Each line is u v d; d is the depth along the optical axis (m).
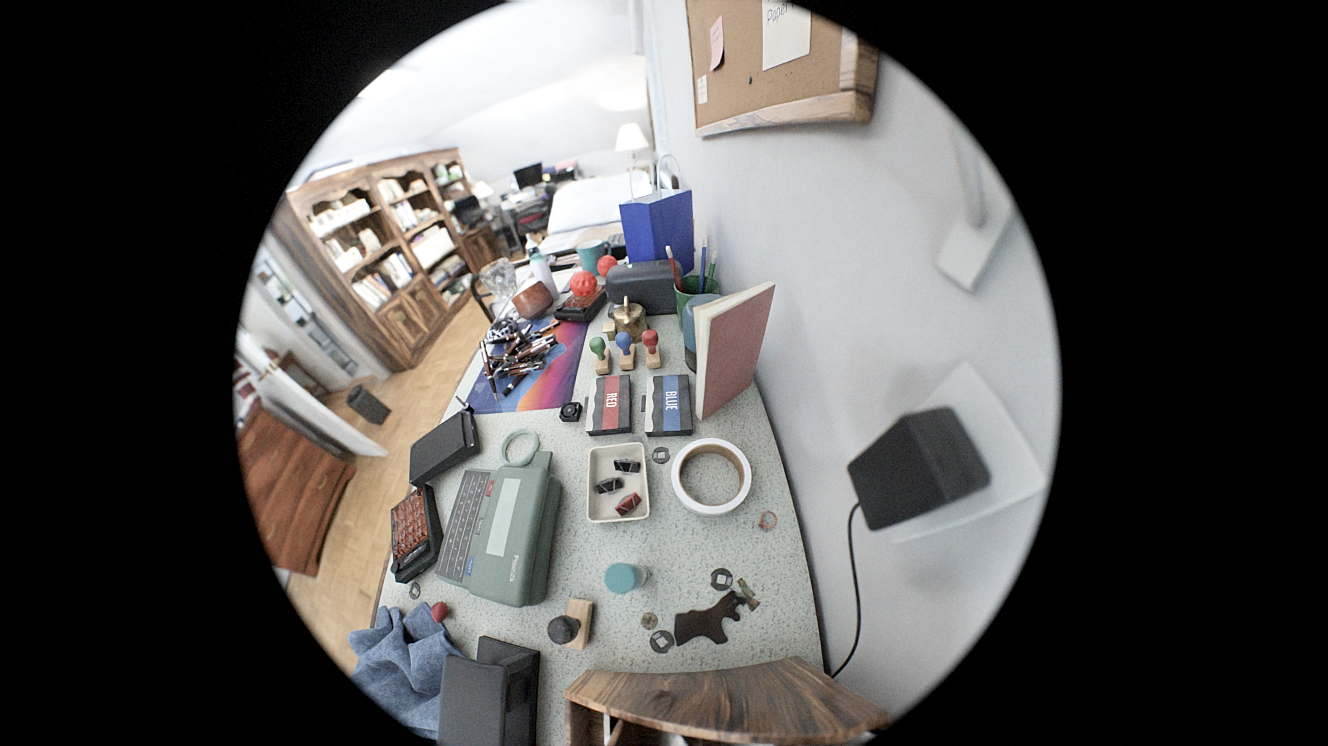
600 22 0.778
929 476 0.070
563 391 0.429
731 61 0.188
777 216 0.251
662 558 0.252
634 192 1.678
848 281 0.162
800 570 0.218
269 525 0.543
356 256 1.245
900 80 0.051
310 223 0.821
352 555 0.858
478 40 0.621
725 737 0.074
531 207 2.790
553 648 0.194
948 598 0.068
